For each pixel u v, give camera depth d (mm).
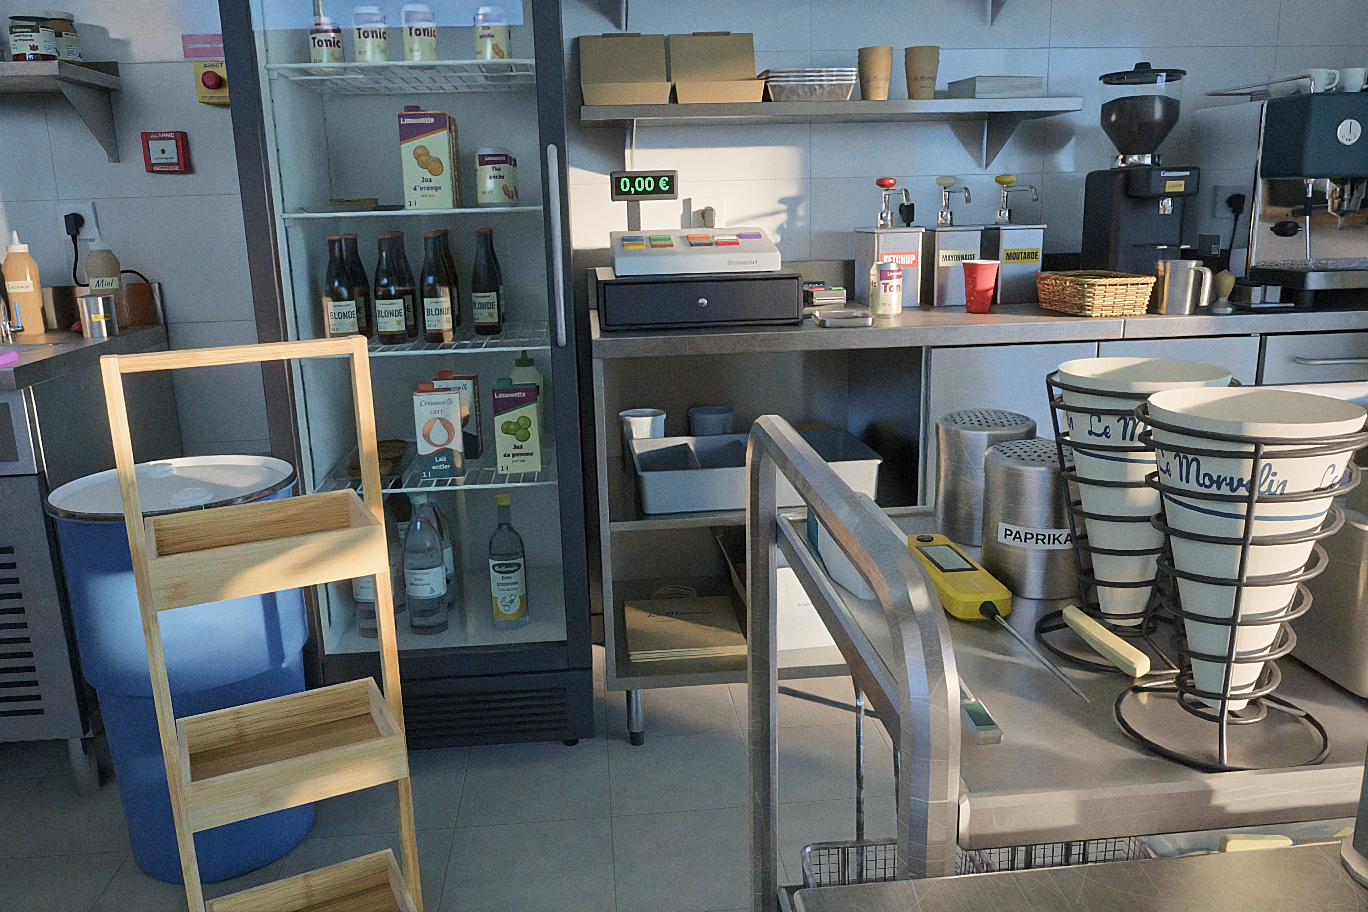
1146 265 2354
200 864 1812
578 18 2449
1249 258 2340
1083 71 2583
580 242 2571
